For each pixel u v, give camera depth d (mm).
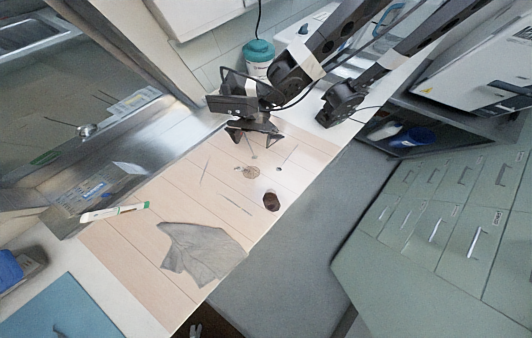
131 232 355
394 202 948
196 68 370
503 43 426
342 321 893
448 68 543
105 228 359
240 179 406
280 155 435
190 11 253
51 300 303
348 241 987
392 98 750
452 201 682
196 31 283
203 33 321
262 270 1012
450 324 422
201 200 384
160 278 317
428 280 531
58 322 289
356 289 700
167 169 422
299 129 472
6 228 323
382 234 829
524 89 467
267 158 431
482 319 390
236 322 905
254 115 247
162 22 249
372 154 1365
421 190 862
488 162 696
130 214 371
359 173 1291
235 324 901
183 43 308
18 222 331
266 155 435
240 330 890
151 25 256
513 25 395
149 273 321
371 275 698
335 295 955
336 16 151
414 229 714
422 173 961
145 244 344
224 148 446
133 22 238
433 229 624
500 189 580
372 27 713
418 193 861
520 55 429
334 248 1062
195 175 412
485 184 633
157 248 340
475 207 596
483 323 384
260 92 224
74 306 299
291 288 971
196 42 325
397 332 488
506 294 392
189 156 436
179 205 379
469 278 462
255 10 369
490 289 417
